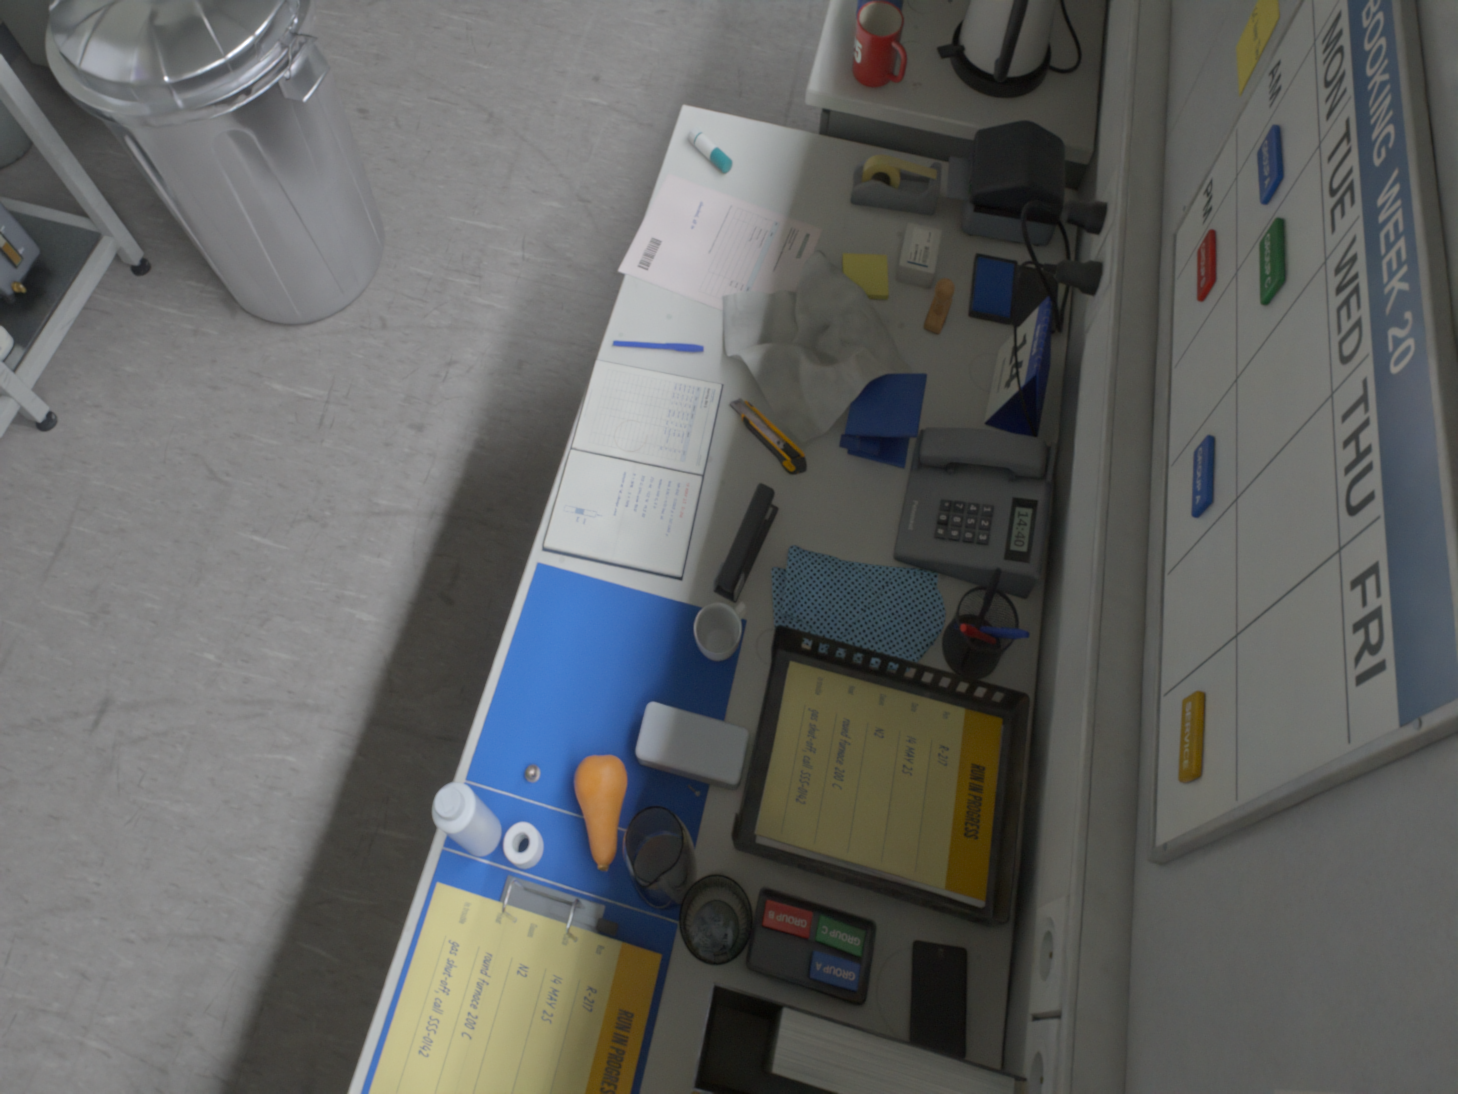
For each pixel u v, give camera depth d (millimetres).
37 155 2652
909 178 1602
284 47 1871
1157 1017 717
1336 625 562
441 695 2020
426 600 2109
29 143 2641
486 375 2357
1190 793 716
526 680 1261
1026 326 1405
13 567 2136
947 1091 799
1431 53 598
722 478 1392
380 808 1922
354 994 1781
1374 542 540
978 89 1632
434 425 2297
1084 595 954
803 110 2742
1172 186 1105
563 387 2344
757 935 1132
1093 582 932
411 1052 1077
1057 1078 760
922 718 1235
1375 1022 473
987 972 1120
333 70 2798
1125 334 1050
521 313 2436
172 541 2165
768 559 1339
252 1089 1716
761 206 1609
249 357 2375
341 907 1844
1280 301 728
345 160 2210
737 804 1199
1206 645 740
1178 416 905
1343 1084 488
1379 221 604
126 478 2232
